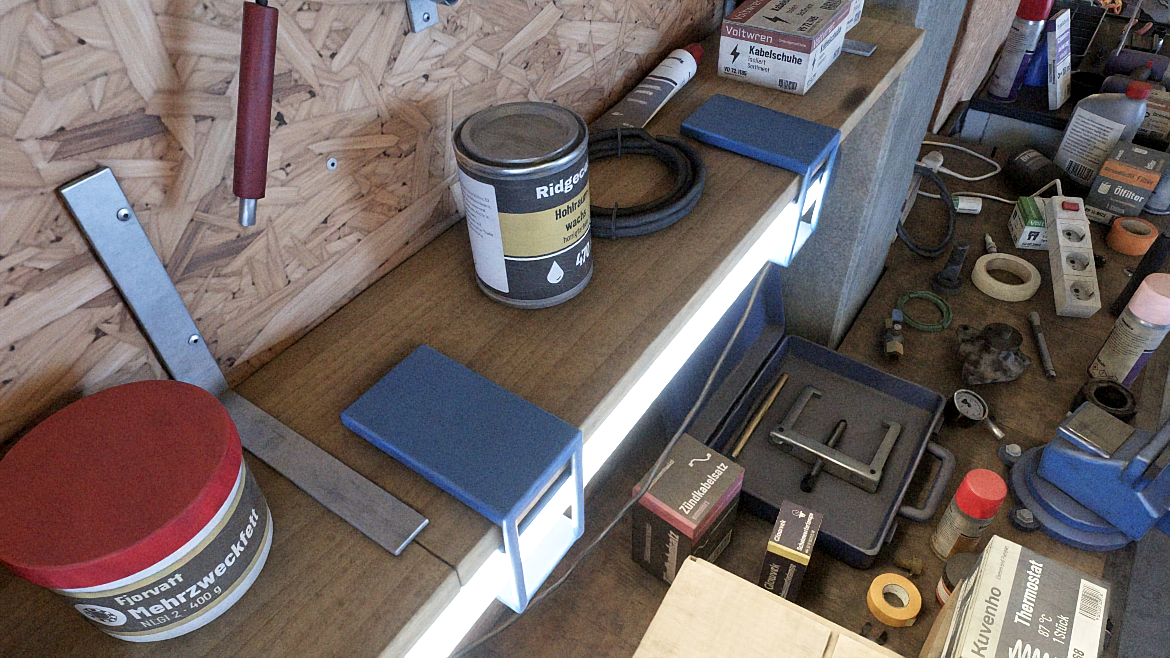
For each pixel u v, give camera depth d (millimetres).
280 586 366
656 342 485
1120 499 954
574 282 509
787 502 935
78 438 334
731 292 595
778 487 1084
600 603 972
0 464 324
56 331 363
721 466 917
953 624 806
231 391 456
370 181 496
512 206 451
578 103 668
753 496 1026
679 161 613
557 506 457
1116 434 973
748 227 569
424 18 475
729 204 591
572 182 456
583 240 496
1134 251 1447
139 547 296
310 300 491
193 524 311
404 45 476
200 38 367
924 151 1752
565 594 982
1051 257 1381
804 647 666
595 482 1074
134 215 368
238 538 344
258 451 422
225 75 385
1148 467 890
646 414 1149
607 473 1102
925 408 1175
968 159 1722
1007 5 2933
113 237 363
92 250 362
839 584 981
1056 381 1225
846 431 1154
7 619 358
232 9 375
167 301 400
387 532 382
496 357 476
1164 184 1508
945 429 1160
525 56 581
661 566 964
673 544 908
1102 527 989
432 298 519
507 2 541
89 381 386
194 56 368
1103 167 1466
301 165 445
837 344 1312
